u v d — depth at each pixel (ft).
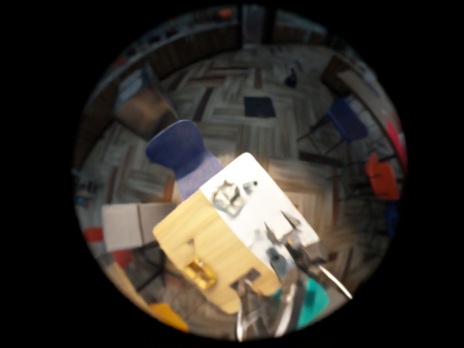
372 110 1.641
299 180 4.215
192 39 4.452
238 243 1.525
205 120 4.894
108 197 3.962
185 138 2.211
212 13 3.529
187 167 2.793
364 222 3.602
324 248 0.742
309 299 1.277
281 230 1.562
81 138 3.395
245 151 4.501
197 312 2.669
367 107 1.728
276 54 7.028
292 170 4.313
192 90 5.514
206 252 1.482
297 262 0.819
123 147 4.696
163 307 1.639
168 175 4.280
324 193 4.068
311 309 1.027
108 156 4.596
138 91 2.083
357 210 3.797
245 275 1.354
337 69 4.177
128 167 4.386
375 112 1.638
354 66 3.013
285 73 6.038
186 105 5.193
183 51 4.995
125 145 4.723
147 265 3.235
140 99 2.300
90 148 4.648
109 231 1.261
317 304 1.049
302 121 4.911
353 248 3.310
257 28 6.043
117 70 3.177
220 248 1.503
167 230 1.550
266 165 4.363
